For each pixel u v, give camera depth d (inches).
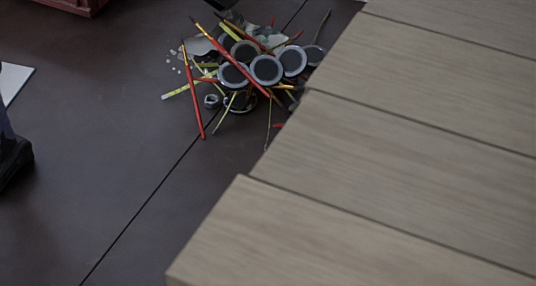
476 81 40.03
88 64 64.07
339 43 42.09
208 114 60.30
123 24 66.57
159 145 58.81
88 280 52.48
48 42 65.81
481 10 42.98
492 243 34.54
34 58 64.81
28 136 60.00
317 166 37.48
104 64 63.98
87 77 63.24
